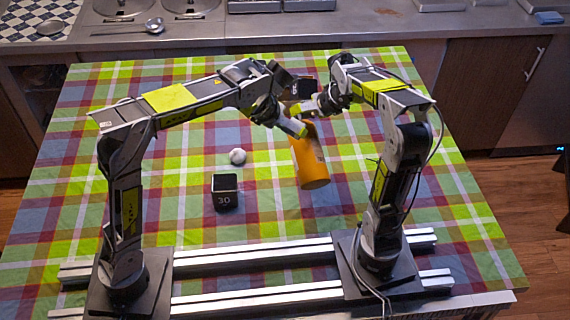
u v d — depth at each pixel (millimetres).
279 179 1274
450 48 1956
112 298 954
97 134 1385
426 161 830
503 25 1907
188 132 1399
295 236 1144
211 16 1899
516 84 2155
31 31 1794
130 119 701
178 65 1643
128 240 853
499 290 1055
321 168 1075
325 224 1171
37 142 2131
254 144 1369
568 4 1962
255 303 975
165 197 1221
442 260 1104
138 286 937
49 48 1745
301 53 1714
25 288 1029
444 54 2001
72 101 1490
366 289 981
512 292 1052
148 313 933
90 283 993
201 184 1255
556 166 2508
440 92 2143
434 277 1035
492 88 2158
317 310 1009
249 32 1823
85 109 1464
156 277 990
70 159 1310
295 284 1052
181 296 1025
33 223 1153
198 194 1231
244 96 815
